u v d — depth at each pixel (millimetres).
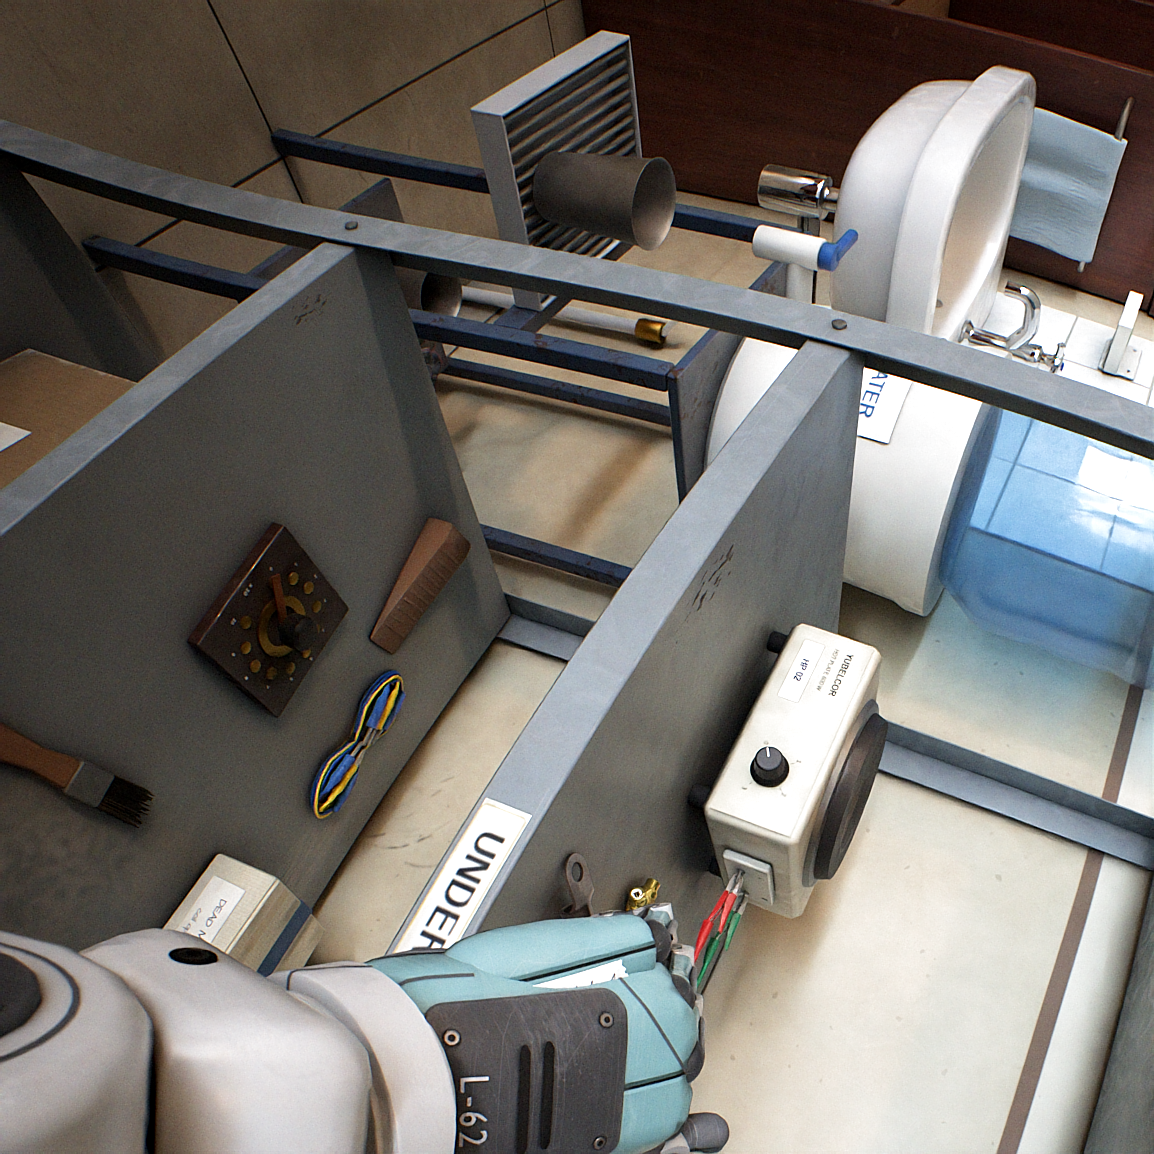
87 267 648
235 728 595
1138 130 1106
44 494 399
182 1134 87
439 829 826
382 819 825
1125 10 1227
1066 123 1089
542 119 617
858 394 541
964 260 1143
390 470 653
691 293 501
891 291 884
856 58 1144
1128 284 1320
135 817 520
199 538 501
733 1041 763
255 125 825
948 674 957
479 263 508
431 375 886
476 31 1034
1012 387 480
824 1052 765
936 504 732
